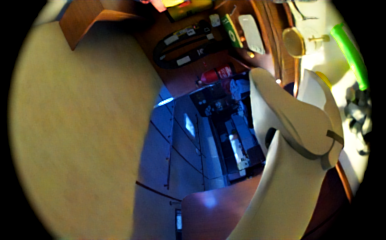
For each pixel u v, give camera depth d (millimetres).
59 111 169
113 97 425
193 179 2096
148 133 1374
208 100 4339
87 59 297
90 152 246
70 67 214
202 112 4679
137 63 712
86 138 249
